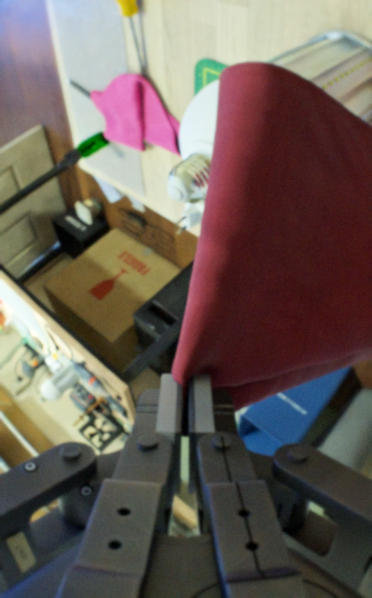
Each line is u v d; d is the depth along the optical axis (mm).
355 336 165
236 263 145
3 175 2425
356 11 300
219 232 146
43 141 2501
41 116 2388
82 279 2426
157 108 561
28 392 2458
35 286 2894
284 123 149
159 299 2061
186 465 2145
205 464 102
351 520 84
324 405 1796
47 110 2296
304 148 155
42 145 2513
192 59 470
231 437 112
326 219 167
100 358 1802
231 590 59
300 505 101
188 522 2095
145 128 611
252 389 164
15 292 1946
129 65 546
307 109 154
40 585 66
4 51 2166
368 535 81
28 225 2796
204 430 117
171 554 76
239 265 146
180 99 531
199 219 642
